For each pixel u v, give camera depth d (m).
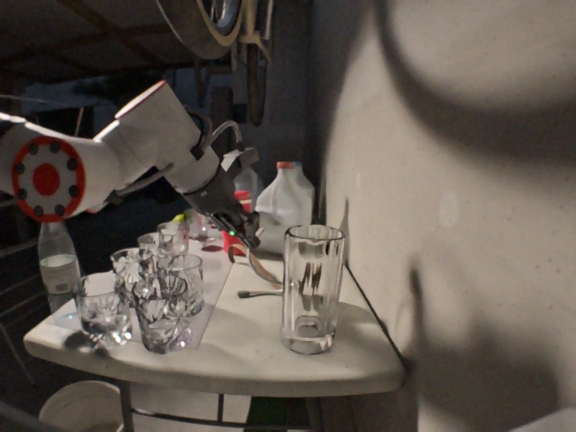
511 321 0.187
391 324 0.445
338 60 0.943
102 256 2.542
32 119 3.781
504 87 0.199
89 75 2.693
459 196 0.280
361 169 0.674
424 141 0.361
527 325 0.168
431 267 0.335
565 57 0.127
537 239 0.169
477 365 0.219
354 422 0.572
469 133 0.259
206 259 0.732
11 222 2.479
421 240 0.367
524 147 0.182
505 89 0.198
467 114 0.260
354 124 0.740
